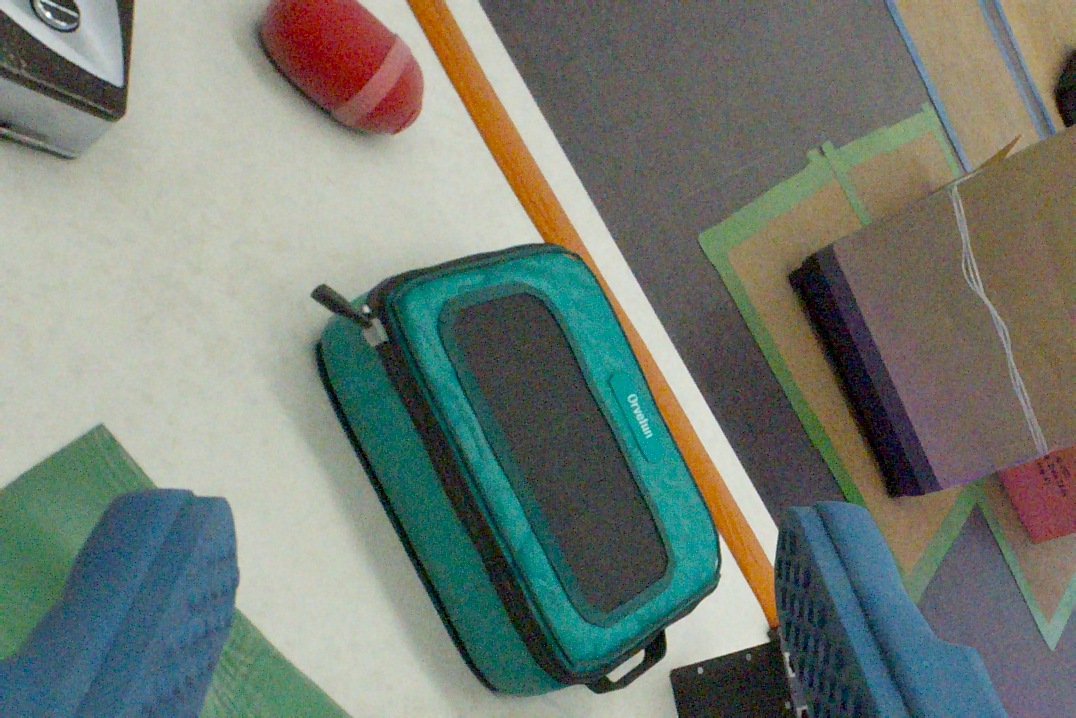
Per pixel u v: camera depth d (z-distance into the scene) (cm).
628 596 72.3
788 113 237.6
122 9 59.7
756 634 95.7
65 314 58.4
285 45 70.3
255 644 61.5
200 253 65.1
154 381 61.1
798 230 227.8
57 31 56.4
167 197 64.5
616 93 192.5
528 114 90.4
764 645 81.7
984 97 332.1
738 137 219.5
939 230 202.9
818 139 245.0
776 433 203.1
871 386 219.0
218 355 64.4
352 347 66.5
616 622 71.1
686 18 216.2
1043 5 404.5
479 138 85.4
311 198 72.1
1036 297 200.2
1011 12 373.5
